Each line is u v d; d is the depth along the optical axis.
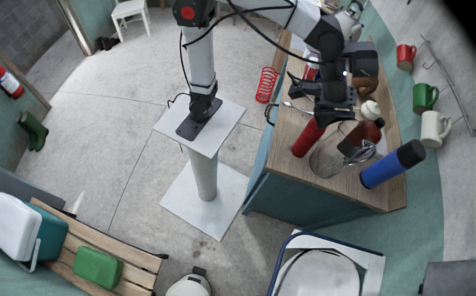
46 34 2.014
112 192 1.497
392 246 0.530
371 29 0.815
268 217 1.453
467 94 0.252
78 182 1.520
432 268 0.232
